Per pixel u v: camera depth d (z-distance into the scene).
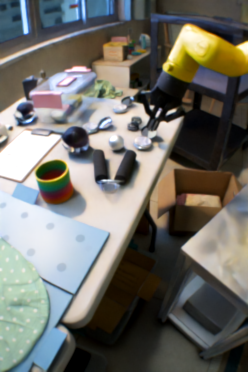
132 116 0.798
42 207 0.516
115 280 0.902
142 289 0.875
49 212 0.497
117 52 1.661
